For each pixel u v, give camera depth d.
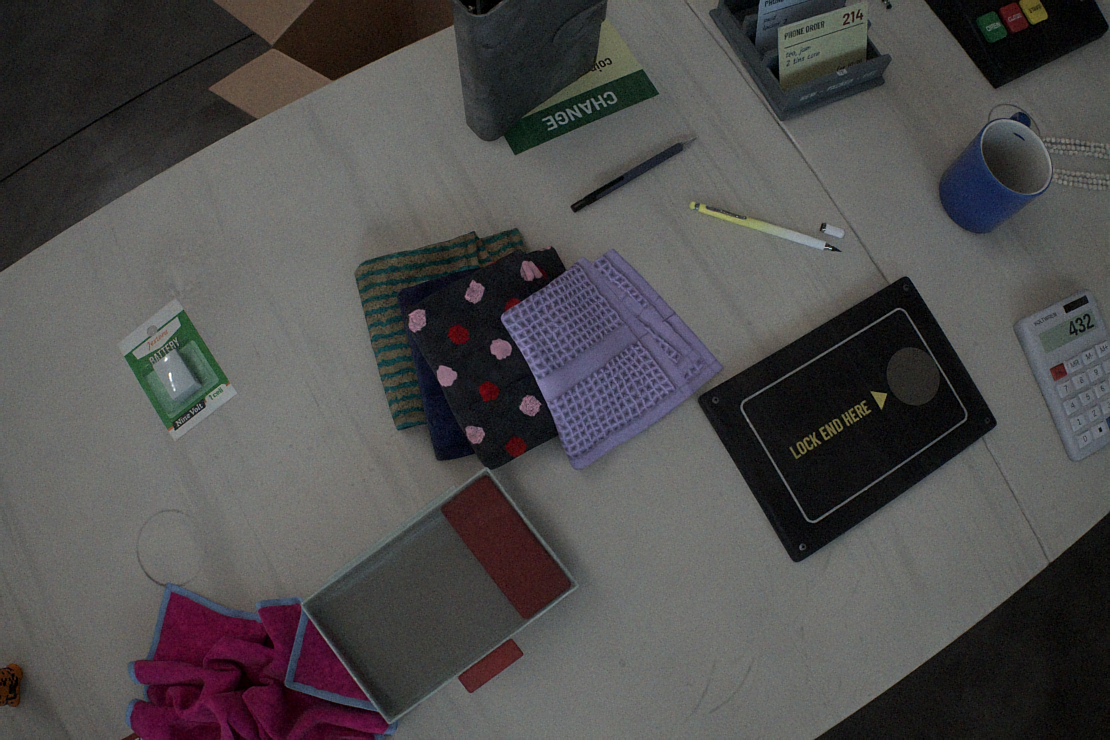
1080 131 0.800
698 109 0.779
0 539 0.657
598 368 0.681
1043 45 0.798
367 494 0.684
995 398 0.723
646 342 0.713
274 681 0.612
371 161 0.754
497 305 0.675
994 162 0.751
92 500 0.671
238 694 0.603
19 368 0.695
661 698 0.653
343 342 0.713
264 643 0.648
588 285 0.716
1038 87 0.810
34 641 0.637
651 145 0.768
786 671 0.661
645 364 0.707
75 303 0.712
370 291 0.699
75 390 0.693
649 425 0.702
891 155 0.777
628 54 0.790
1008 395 0.724
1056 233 0.767
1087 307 0.729
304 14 1.337
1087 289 0.734
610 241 0.743
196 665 0.640
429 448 0.695
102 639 0.642
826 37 0.747
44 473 0.674
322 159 0.753
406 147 0.758
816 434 0.695
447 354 0.655
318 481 0.684
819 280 0.743
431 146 0.759
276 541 0.671
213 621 0.647
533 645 0.660
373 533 0.676
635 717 0.649
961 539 0.691
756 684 0.658
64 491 0.671
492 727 0.643
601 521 0.686
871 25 0.815
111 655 0.640
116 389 0.695
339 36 1.481
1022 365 0.732
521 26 0.630
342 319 0.718
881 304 0.725
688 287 0.736
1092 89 0.816
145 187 0.742
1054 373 0.711
